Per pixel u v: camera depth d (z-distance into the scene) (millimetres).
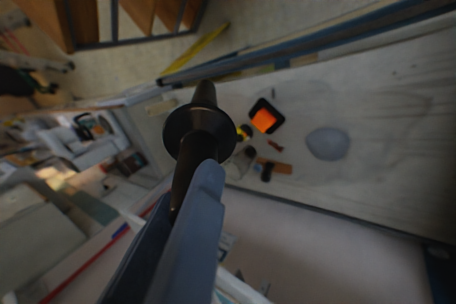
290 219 871
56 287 874
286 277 683
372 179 595
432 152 490
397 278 627
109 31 2278
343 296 613
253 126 735
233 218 961
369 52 450
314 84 539
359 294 611
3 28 2796
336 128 569
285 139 685
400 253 678
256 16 1308
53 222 1011
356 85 491
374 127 519
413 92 450
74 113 1706
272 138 714
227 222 950
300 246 759
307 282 658
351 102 515
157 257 101
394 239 715
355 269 661
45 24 950
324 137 579
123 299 84
